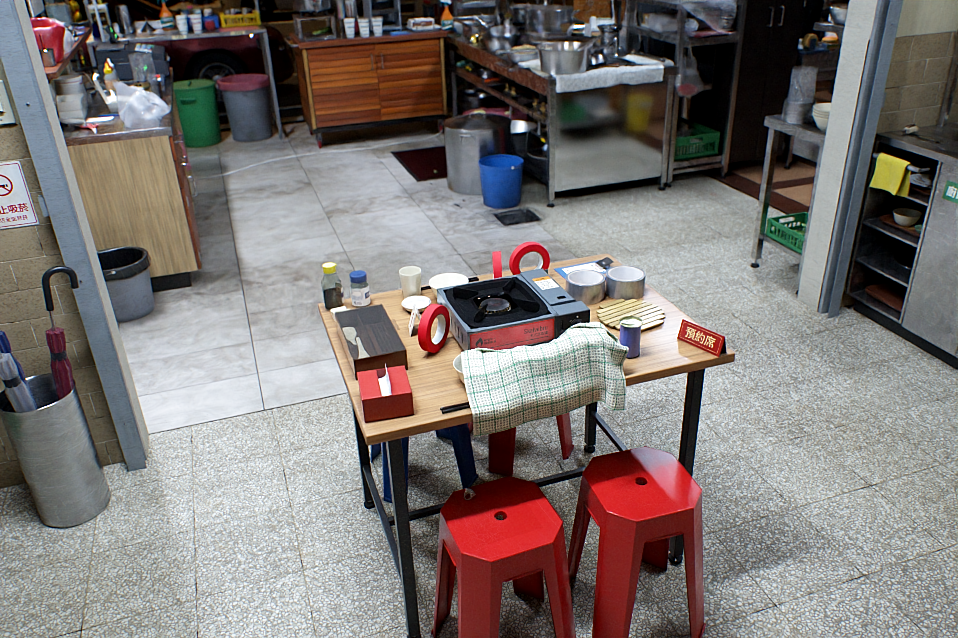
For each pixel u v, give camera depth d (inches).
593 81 189.04
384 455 100.81
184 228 158.91
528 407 71.65
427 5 274.31
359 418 69.70
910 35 125.93
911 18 124.56
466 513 74.37
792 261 167.26
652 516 73.25
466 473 104.24
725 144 213.25
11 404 97.51
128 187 151.93
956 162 117.84
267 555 95.24
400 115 259.21
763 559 92.30
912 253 141.49
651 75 193.51
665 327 82.75
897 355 132.06
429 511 91.05
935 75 131.23
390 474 72.72
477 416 70.12
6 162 90.75
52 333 93.63
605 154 200.41
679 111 233.15
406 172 231.82
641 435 114.41
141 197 153.54
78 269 96.17
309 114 252.58
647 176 207.52
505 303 81.97
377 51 247.83
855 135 130.10
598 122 195.78
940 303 125.77
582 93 190.91
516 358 71.29
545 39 217.51
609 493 76.28
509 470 106.78
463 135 202.02
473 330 76.43
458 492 77.07
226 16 254.58
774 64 208.50
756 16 200.47
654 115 200.23
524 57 203.31
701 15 208.23
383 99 255.04
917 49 127.62
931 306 127.54
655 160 206.19
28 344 100.68
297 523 100.06
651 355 77.75
